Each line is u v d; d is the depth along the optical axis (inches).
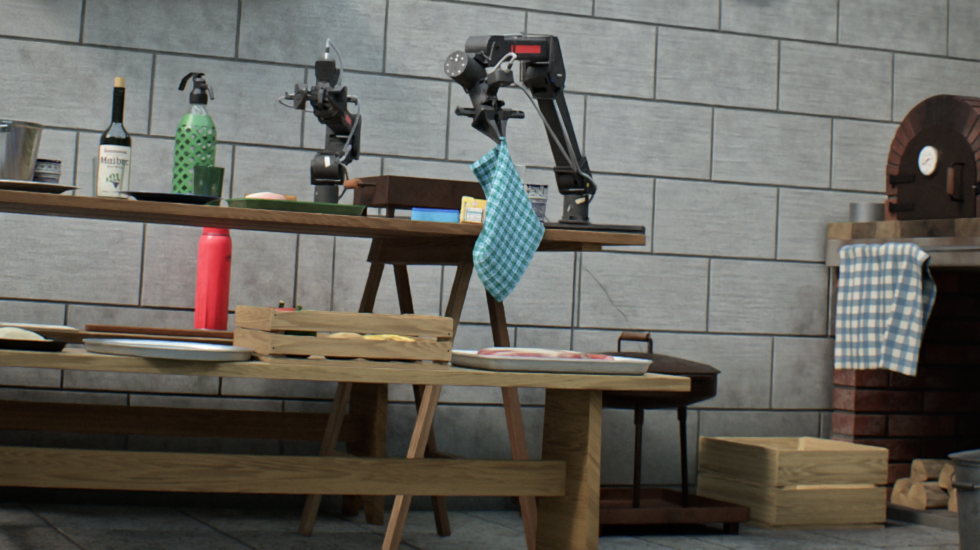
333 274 185.36
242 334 142.42
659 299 214.41
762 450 199.00
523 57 169.69
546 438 152.00
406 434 200.89
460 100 207.94
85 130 191.77
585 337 210.29
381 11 205.59
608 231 175.58
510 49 168.03
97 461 134.20
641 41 217.41
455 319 159.71
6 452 131.78
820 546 183.35
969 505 177.02
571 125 175.64
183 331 184.63
